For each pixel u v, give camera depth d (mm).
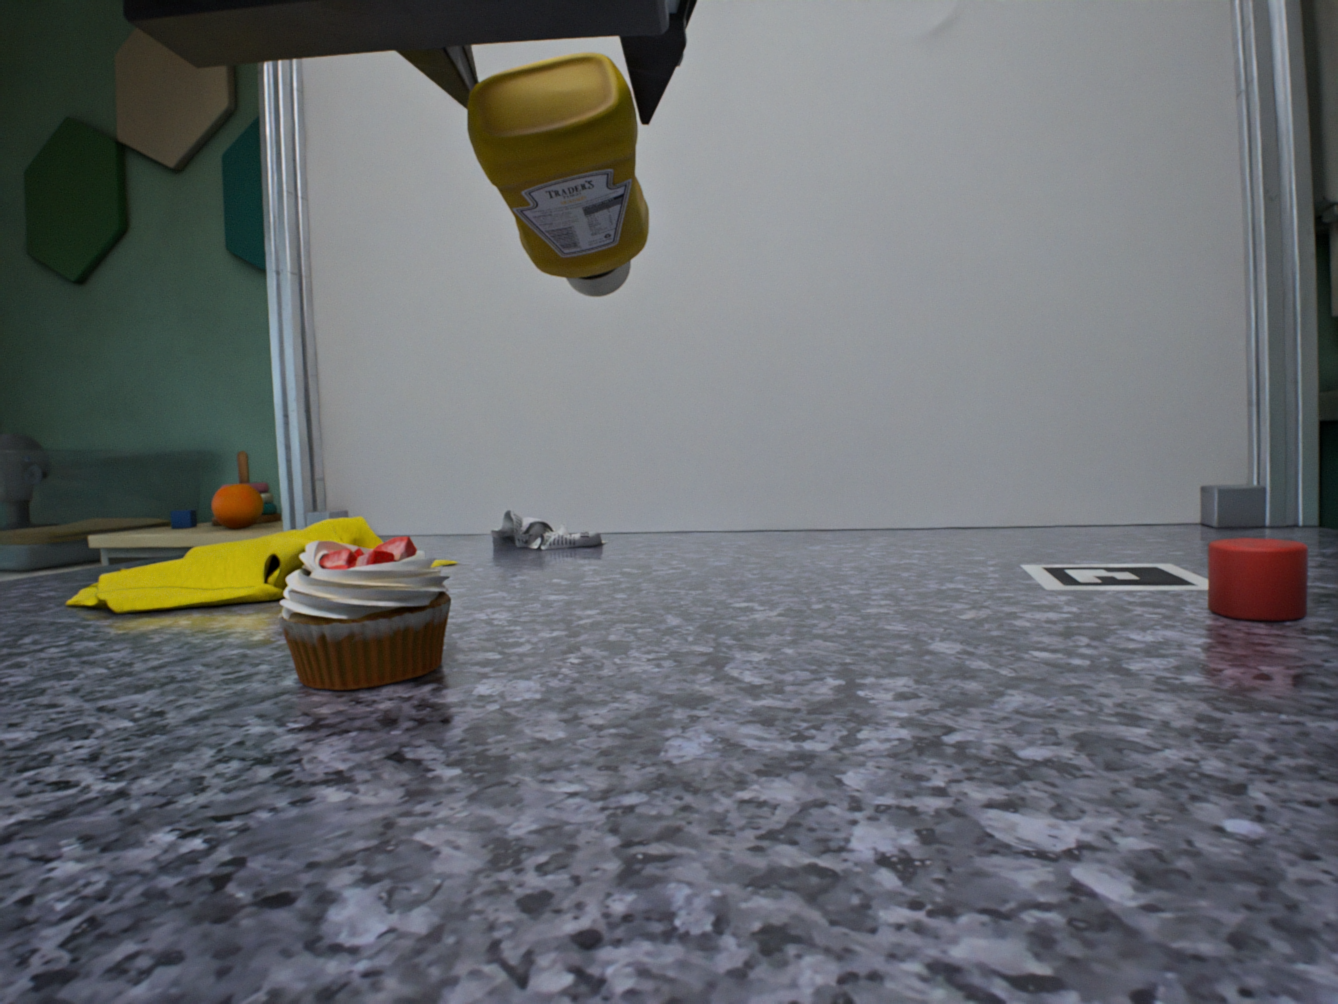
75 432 1681
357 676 265
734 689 248
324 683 266
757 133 751
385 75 894
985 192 685
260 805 172
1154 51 629
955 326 702
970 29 677
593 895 131
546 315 843
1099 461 669
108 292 1617
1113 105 643
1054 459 682
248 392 1505
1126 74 638
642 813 163
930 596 389
